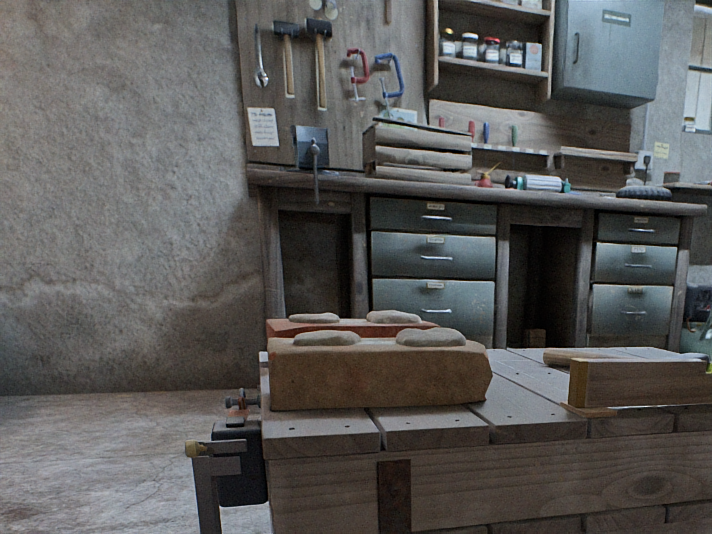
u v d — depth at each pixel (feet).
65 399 8.832
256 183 7.268
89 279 8.827
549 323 10.582
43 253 8.563
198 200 9.000
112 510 5.145
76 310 8.879
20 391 8.929
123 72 8.298
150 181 8.741
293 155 9.148
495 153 10.142
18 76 7.953
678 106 11.050
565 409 2.428
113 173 8.573
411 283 8.273
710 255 12.135
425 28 9.356
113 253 8.835
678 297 9.779
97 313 8.976
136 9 8.159
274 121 8.943
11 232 8.380
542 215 8.701
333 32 8.879
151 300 9.158
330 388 2.265
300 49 8.803
